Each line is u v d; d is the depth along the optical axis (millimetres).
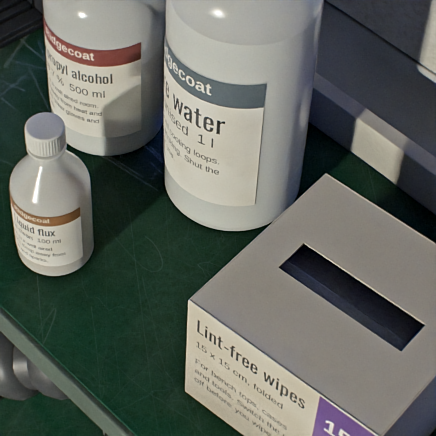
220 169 720
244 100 676
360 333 618
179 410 684
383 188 795
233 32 641
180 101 699
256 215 753
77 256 730
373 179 799
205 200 744
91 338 712
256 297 630
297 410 618
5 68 851
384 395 596
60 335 712
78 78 749
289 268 658
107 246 755
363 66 885
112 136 784
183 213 769
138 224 767
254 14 636
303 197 674
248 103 678
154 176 793
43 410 1208
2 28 861
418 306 630
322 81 812
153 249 755
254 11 635
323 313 625
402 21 830
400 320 643
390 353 611
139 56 742
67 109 776
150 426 676
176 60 681
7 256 747
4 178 787
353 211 669
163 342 712
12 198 702
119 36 723
